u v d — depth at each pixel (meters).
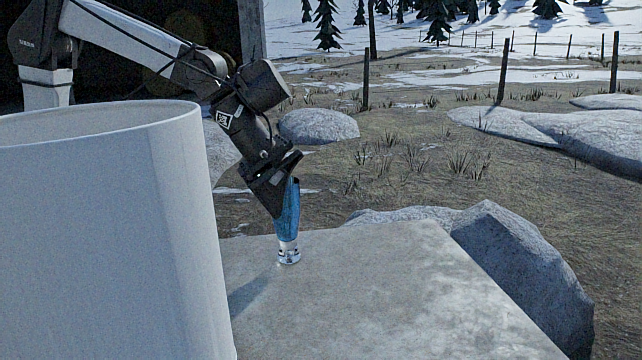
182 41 0.554
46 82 0.587
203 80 0.572
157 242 0.323
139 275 0.316
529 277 1.539
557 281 1.587
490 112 6.614
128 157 0.292
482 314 0.554
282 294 0.625
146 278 0.321
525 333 0.512
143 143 0.300
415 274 0.661
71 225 0.279
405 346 0.504
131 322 0.320
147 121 0.481
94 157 0.276
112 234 0.295
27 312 0.289
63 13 0.552
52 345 0.300
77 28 0.563
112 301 0.307
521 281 1.517
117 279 0.305
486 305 0.573
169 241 0.333
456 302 0.584
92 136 0.272
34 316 0.290
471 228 1.694
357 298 0.606
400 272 0.669
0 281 0.280
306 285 0.646
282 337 0.531
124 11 0.532
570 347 1.738
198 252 0.368
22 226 0.268
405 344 0.507
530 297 1.520
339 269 0.687
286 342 0.521
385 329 0.536
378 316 0.563
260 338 0.530
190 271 0.359
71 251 0.283
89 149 0.273
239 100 0.603
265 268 0.701
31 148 0.255
